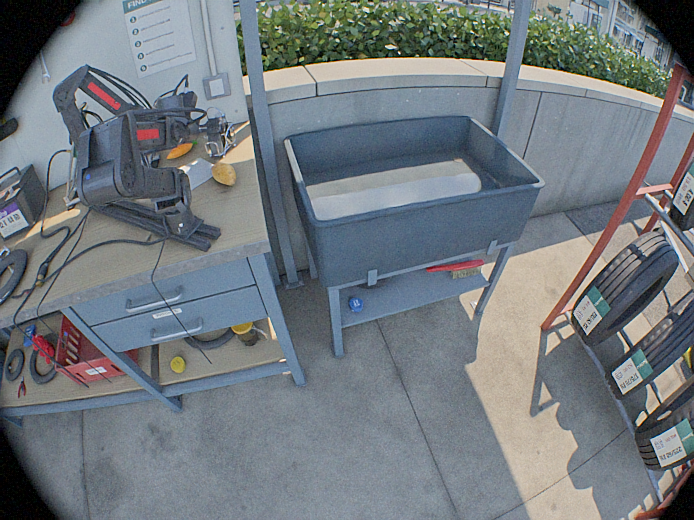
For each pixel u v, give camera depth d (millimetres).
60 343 1075
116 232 745
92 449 1117
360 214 916
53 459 1022
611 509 938
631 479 1008
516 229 1193
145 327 857
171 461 1156
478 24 1614
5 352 1359
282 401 1375
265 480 1149
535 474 1125
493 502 1070
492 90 1309
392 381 1440
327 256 995
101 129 363
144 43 737
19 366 1093
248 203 795
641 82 2065
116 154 361
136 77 813
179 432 1247
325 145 1273
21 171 735
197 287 815
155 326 869
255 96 1003
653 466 785
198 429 1266
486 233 1151
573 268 1850
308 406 1365
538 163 1753
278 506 1081
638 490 959
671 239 1669
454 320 1635
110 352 876
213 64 883
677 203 741
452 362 1492
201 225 720
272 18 1285
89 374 1093
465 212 1033
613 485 1014
